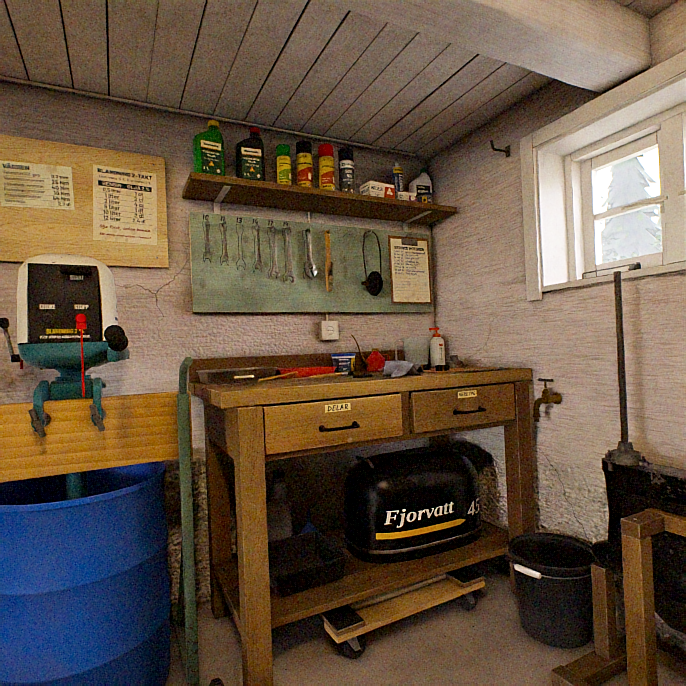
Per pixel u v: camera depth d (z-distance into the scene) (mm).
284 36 1378
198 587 1774
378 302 2129
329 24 1334
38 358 1123
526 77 1640
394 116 1883
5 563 1099
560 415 1683
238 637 1552
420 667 1371
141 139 1725
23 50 1391
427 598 1540
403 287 2156
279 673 1370
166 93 1650
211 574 1691
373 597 1534
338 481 2053
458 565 1603
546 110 1695
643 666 1046
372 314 2159
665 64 1309
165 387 1739
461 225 2122
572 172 1768
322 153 1853
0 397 1511
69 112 1621
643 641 1044
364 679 1330
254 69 1532
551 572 1414
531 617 1476
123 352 1088
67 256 1165
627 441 1256
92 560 1140
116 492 1181
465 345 2125
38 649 1094
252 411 1256
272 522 1698
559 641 1428
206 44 1399
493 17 1122
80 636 1121
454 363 1948
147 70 1512
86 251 1611
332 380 1533
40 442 1156
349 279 2064
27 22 1277
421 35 1398
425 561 1618
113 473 1555
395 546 1619
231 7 1254
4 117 1535
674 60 1288
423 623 1588
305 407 1331
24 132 1561
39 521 1100
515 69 1591
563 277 1772
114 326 905
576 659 1316
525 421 1724
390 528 1620
